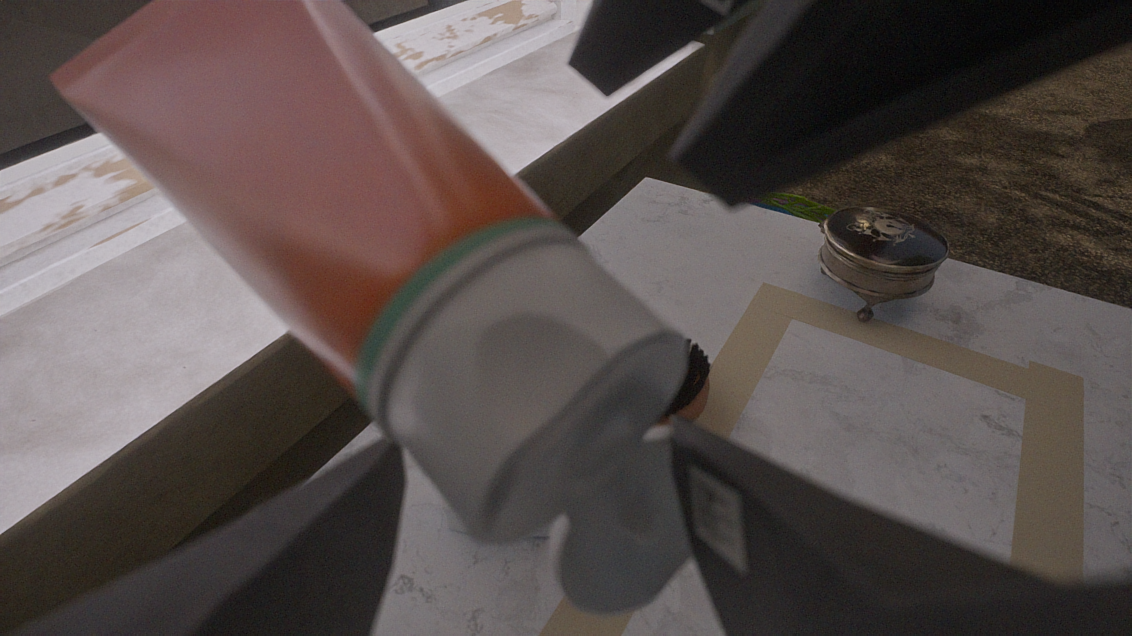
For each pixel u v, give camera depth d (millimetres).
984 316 463
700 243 543
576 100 967
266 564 63
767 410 395
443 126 97
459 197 83
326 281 84
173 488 509
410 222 81
